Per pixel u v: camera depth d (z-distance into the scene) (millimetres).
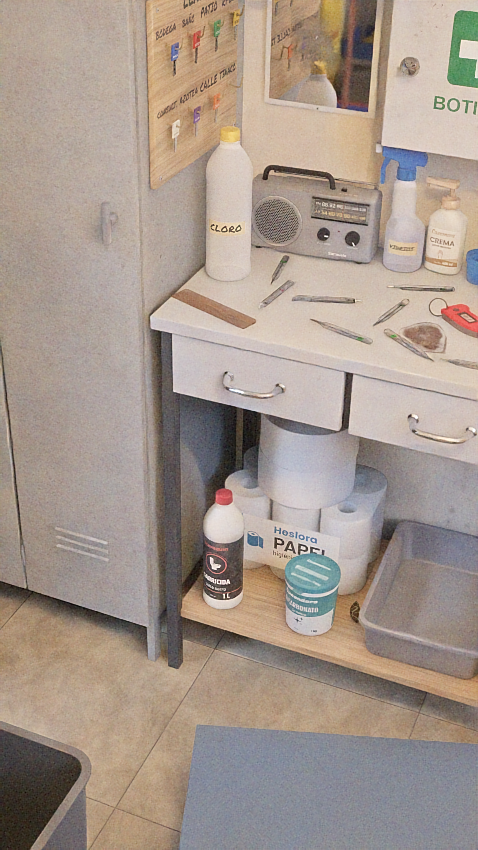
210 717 2324
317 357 1875
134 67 1765
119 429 2131
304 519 2349
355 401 1898
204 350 1967
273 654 2479
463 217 2075
